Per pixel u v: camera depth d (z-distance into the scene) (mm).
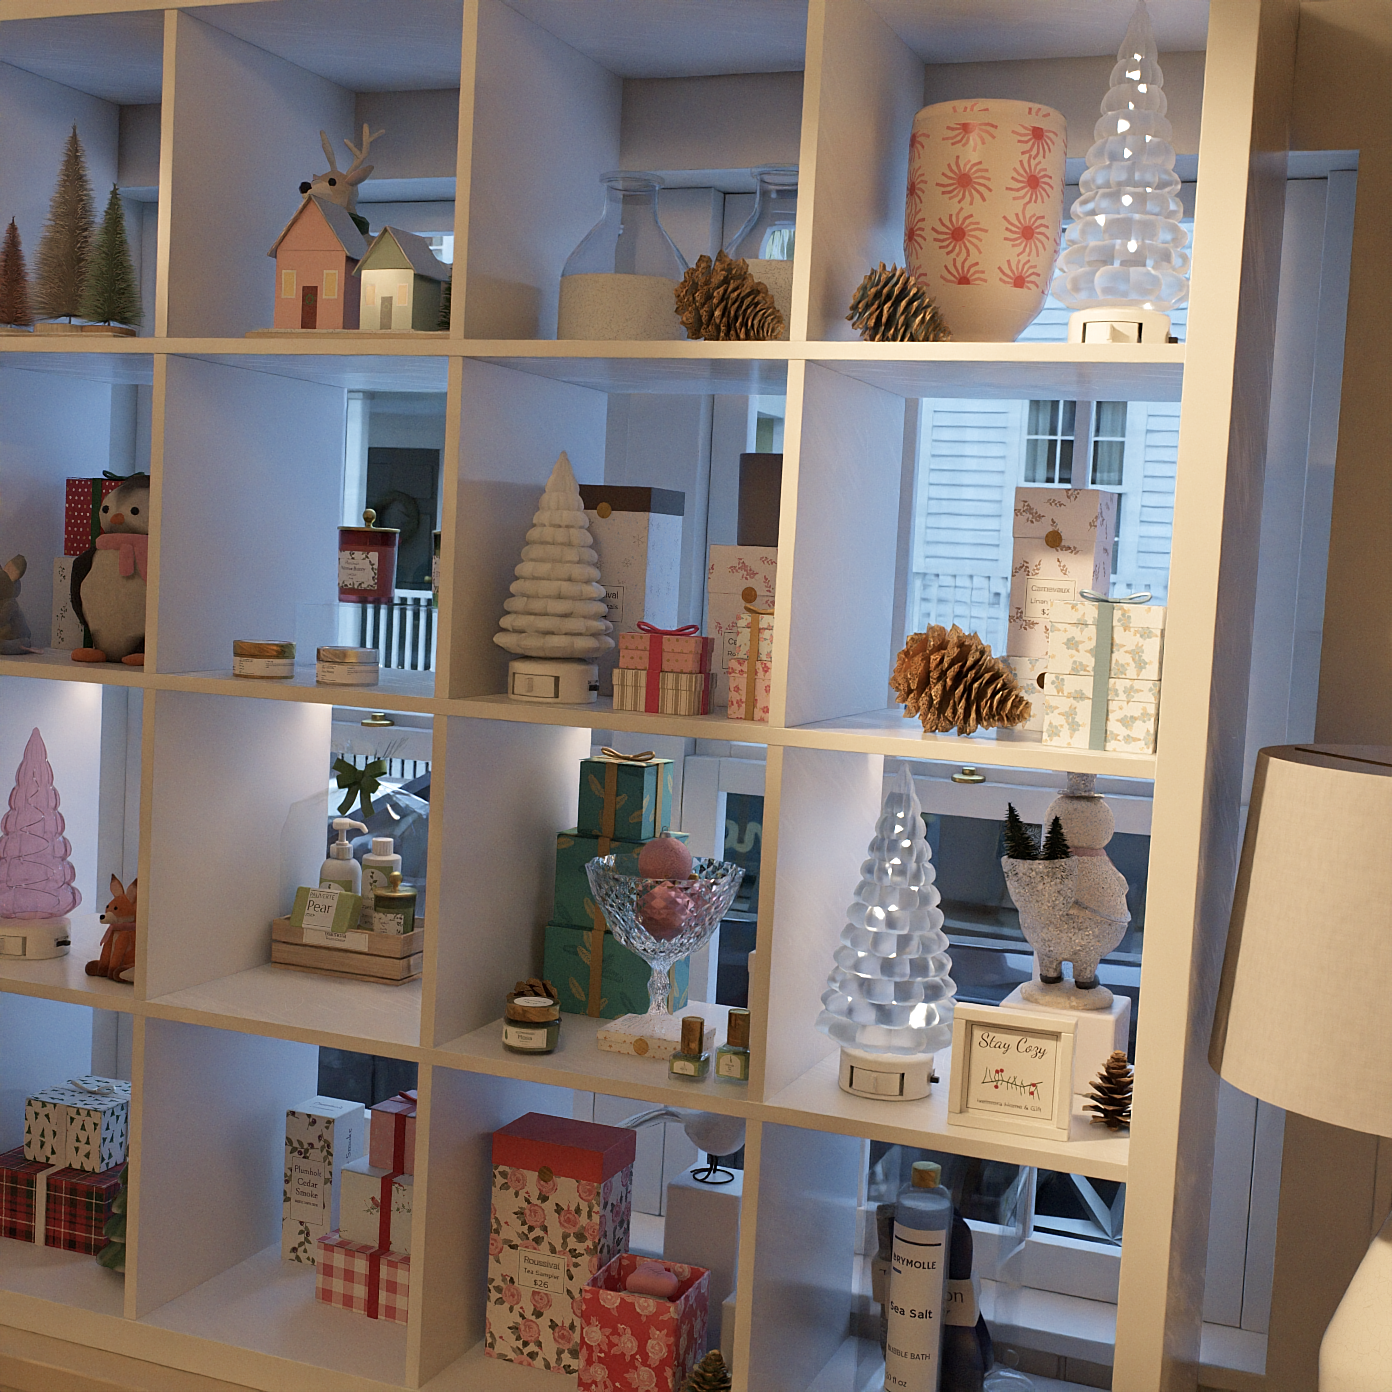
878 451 2011
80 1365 2086
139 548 2173
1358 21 1911
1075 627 1735
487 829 2026
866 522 1989
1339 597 1945
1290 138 1941
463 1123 2026
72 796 2494
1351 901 1542
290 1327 2115
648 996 2093
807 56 1748
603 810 2121
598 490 2072
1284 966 1593
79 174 2224
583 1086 1885
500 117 1933
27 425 2362
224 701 2180
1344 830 1552
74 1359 2101
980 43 1977
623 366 1916
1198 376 1625
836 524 1892
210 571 2136
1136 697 1715
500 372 1975
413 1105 2206
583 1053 1963
